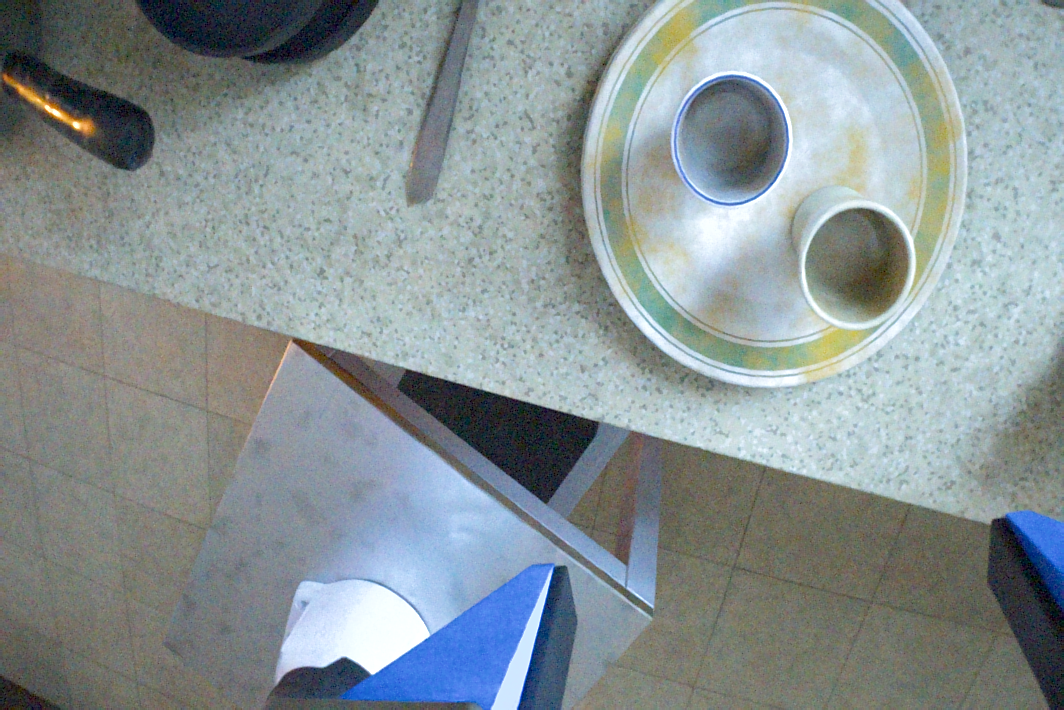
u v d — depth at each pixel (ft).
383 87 1.231
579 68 1.154
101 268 1.478
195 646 2.694
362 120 1.257
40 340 5.460
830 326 1.135
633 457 3.052
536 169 1.221
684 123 1.000
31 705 6.971
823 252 1.026
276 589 2.491
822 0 0.985
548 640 0.286
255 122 1.300
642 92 1.085
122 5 1.280
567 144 1.197
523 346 1.327
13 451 5.947
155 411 5.400
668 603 4.952
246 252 1.388
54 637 6.669
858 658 4.781
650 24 1.041
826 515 4.501
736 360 1.179
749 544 4.679
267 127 1.298
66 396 5.578
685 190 1.137
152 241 1.428
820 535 4.553
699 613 4.926
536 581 0.316
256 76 1.271
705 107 1.001
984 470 1.211
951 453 1.216
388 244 1.320
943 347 1.163
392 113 1.242
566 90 1.170
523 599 0.302
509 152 1.222
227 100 1.298
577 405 1.341
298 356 2.166
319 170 1.303
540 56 1.161
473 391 3.564
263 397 5.128
